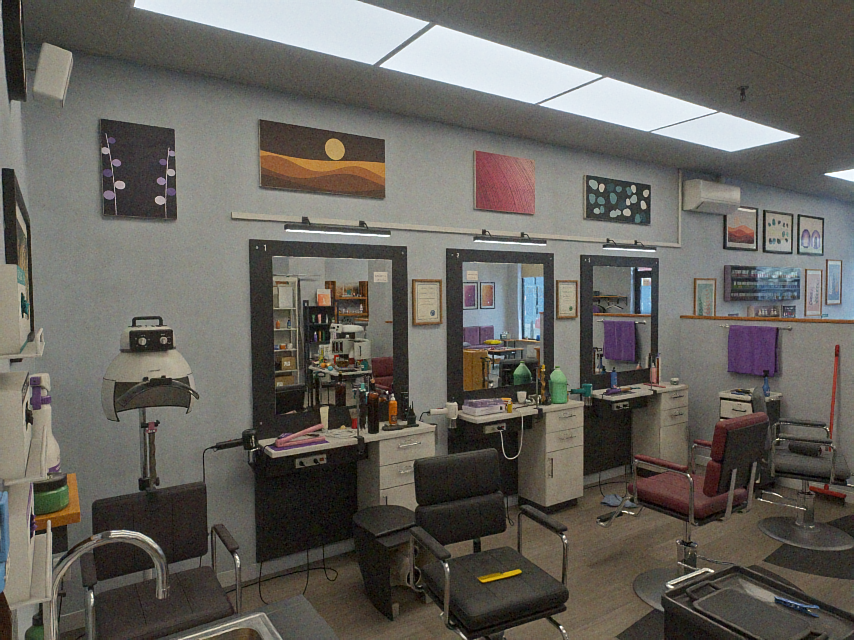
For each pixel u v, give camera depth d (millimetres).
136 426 3110
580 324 5028
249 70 3176
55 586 1040
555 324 4866
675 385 5346
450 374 4235
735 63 3145
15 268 724
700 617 1563
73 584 2969
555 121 4166
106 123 2962
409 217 4030
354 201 3791
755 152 5150
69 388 2933
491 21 2633
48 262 2867
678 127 4315
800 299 7291
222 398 3358
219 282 3328
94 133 2960
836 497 4592
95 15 2541
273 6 2459
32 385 1094
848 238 8024
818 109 3954
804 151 5124
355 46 2861
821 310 7580
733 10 2553
